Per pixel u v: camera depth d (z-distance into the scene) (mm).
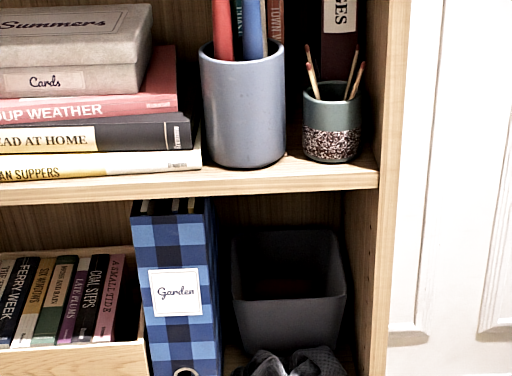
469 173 1098
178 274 789
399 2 626
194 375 884
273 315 935
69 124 723
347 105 696
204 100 706
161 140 719
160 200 865
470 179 1104
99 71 714
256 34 666
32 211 1041
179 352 849
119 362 846
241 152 711
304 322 945
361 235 861
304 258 1073
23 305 906
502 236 1148
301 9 902
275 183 718
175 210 762
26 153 734
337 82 737
